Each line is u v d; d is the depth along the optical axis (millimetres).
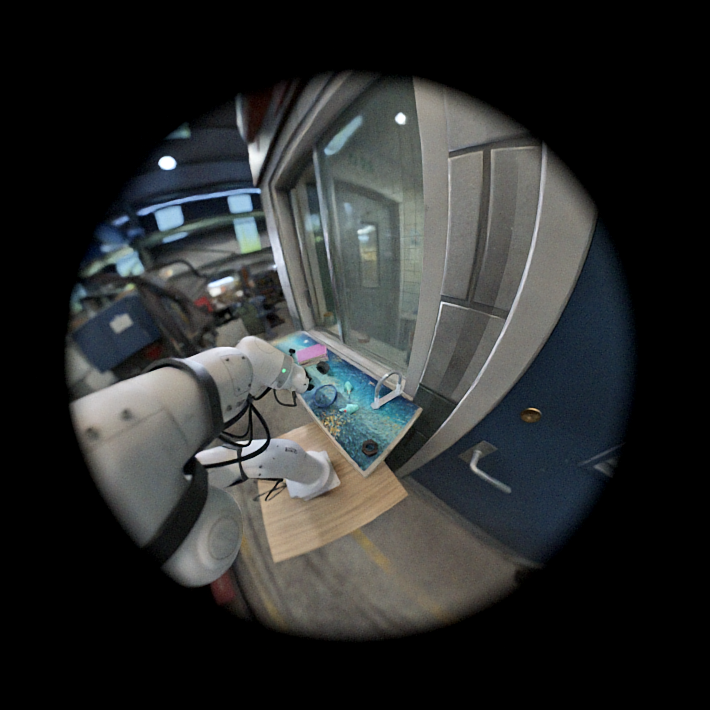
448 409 295
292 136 164
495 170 55
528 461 150
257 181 380
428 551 427
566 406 89
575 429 76
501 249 105
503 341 144
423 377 318
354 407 372
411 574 330
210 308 5051
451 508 497
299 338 808
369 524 644
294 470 205
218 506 53
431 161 95
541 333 99
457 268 162
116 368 604
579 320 61
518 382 151
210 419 77
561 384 94
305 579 333
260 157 264
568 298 64
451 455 348
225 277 5188
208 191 2596
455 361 234
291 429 1357
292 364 260
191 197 2335
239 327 4776
